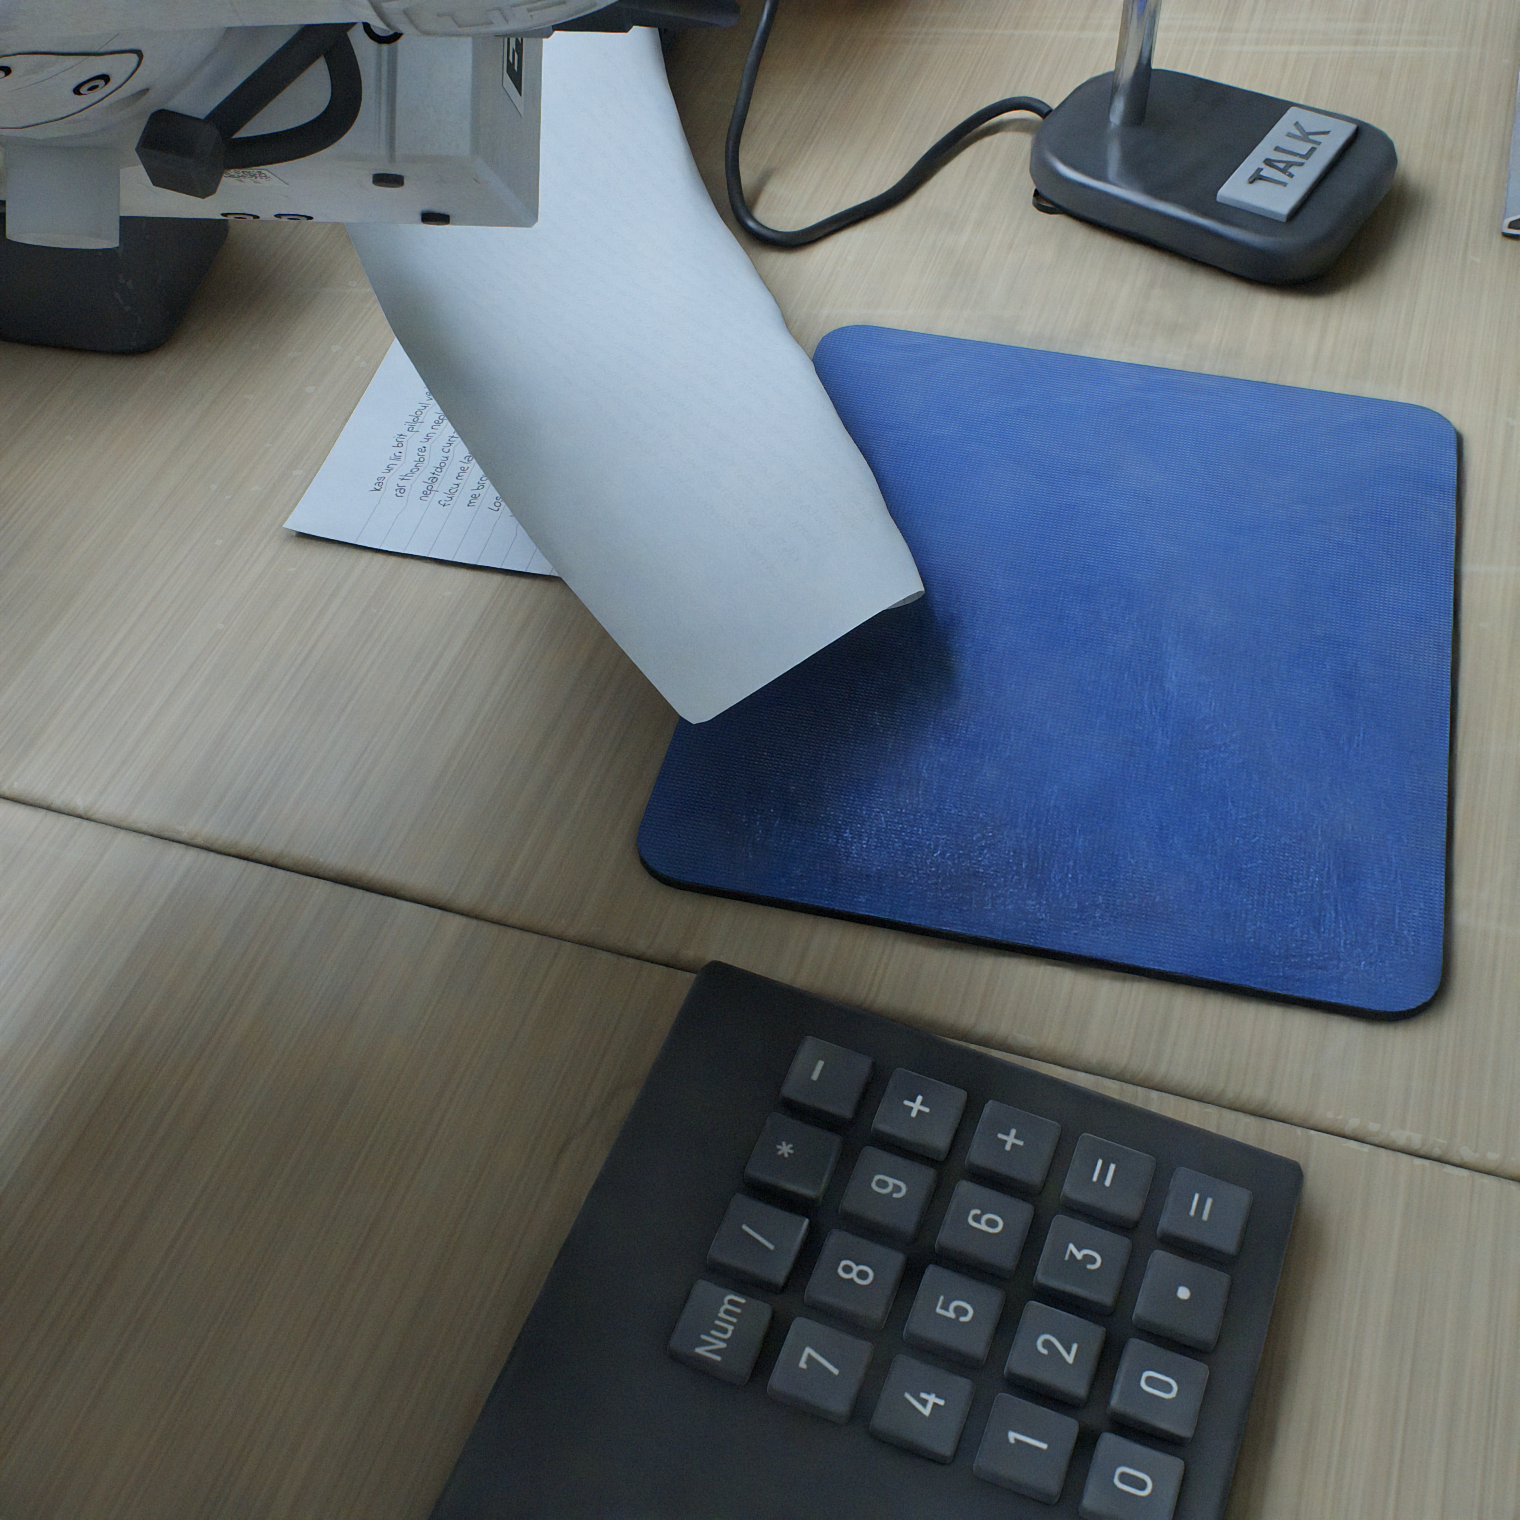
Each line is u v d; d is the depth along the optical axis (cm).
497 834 53.8
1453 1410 43.6
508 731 56.3
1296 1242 46.2
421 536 61.2
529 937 51.7
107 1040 49.5
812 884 52.3
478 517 61.8
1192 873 52.6
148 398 65.7
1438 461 63.5
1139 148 72.1
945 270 70.7
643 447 56.8
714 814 53.8
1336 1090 48.8
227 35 36.4
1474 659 58.4
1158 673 57.4
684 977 50.9
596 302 61.5
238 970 50.9
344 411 65.3
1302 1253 46.0
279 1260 45.7
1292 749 55.5
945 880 52.4
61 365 66.8
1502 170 75.0
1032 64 79.7
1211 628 58.6
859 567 55.8
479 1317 44.8
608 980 50.8
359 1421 43.2
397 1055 49.3
